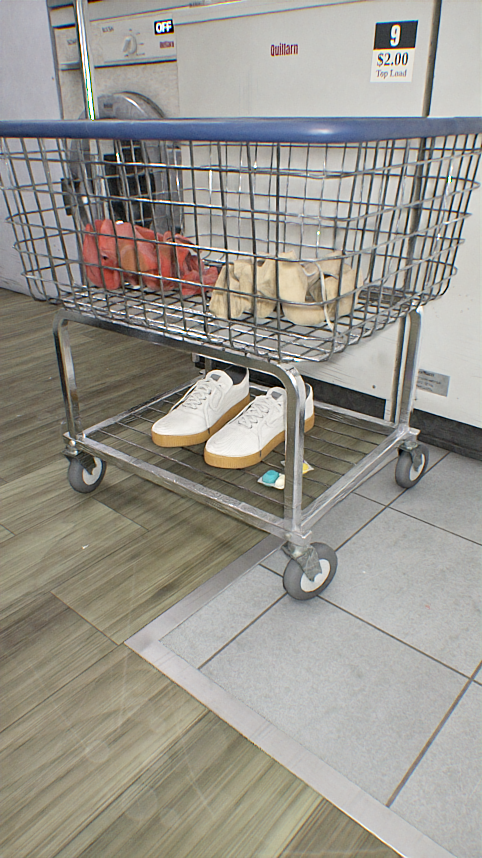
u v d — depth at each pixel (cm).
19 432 152.1
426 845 65.1
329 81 128.0
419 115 118.6
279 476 102.1
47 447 145.1
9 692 83.4
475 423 133.9
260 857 64.5
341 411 128.2
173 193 180.3
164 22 167.0
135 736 77.4
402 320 138.1
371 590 100.8
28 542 112.8
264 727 78.0
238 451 106.0
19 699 82.4
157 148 177.4
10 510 122.0
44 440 148.2
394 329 138.8
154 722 79.2
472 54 108.9
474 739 76.6
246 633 92.7
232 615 96.0
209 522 118.0
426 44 113.2
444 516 119.1
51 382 180.4
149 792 70.9
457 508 121.5
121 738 77.1
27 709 81.0
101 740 76.9
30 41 207.5
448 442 141.6
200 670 86.6
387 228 131.3
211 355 87.9
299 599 97.1
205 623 94.6
